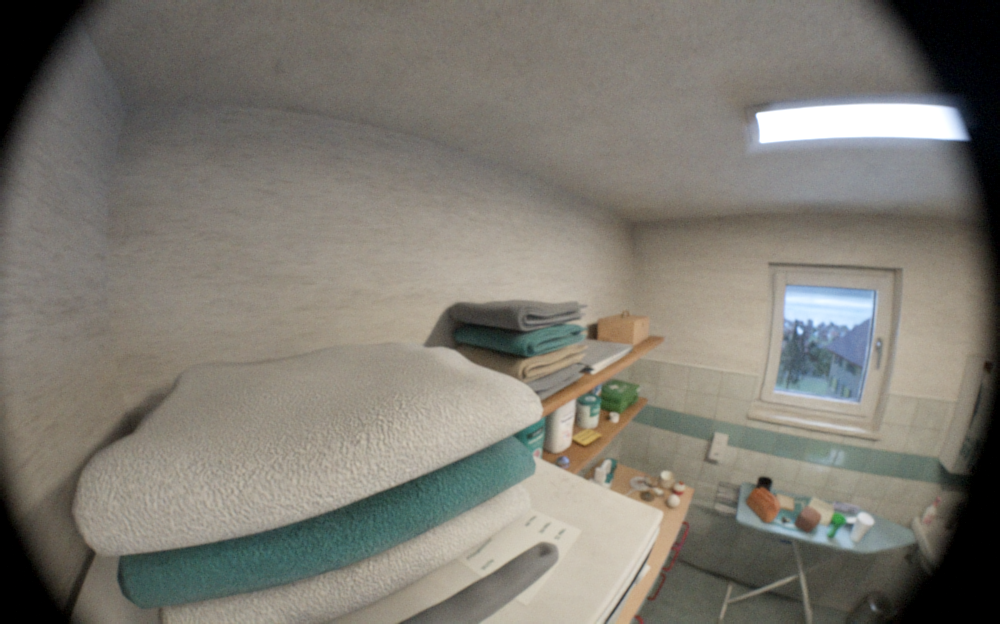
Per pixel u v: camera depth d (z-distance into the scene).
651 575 0.724
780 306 1.065
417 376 0.287
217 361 0.397
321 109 0.449
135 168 0.242
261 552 0.111
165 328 0.325
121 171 0.223
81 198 0.146
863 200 0.503
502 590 0.127
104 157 0.177
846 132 0.227
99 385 0.199
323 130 0.484
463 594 0.124
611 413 1.154
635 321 1.081
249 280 0.432
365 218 0.580
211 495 0.091
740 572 1.046
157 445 0.094
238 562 0.098
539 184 0.971
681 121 0.487
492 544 0.231
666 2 0.199
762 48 0.205
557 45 0.327
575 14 0.257
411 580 0.171
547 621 0.145
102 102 0.127
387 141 0.587
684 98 0.402
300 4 0.193
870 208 0.529
